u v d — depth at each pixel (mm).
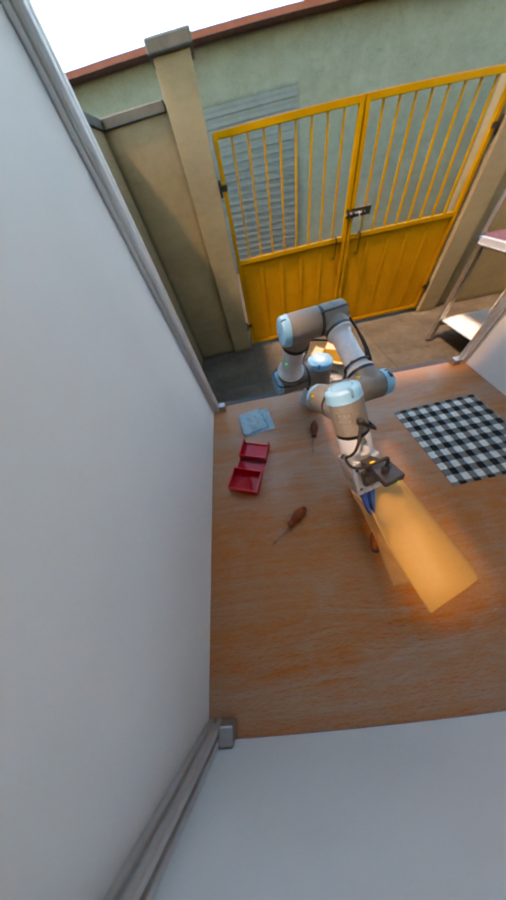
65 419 230
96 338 299
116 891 175
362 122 1420
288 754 334
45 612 178
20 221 216
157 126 1328
